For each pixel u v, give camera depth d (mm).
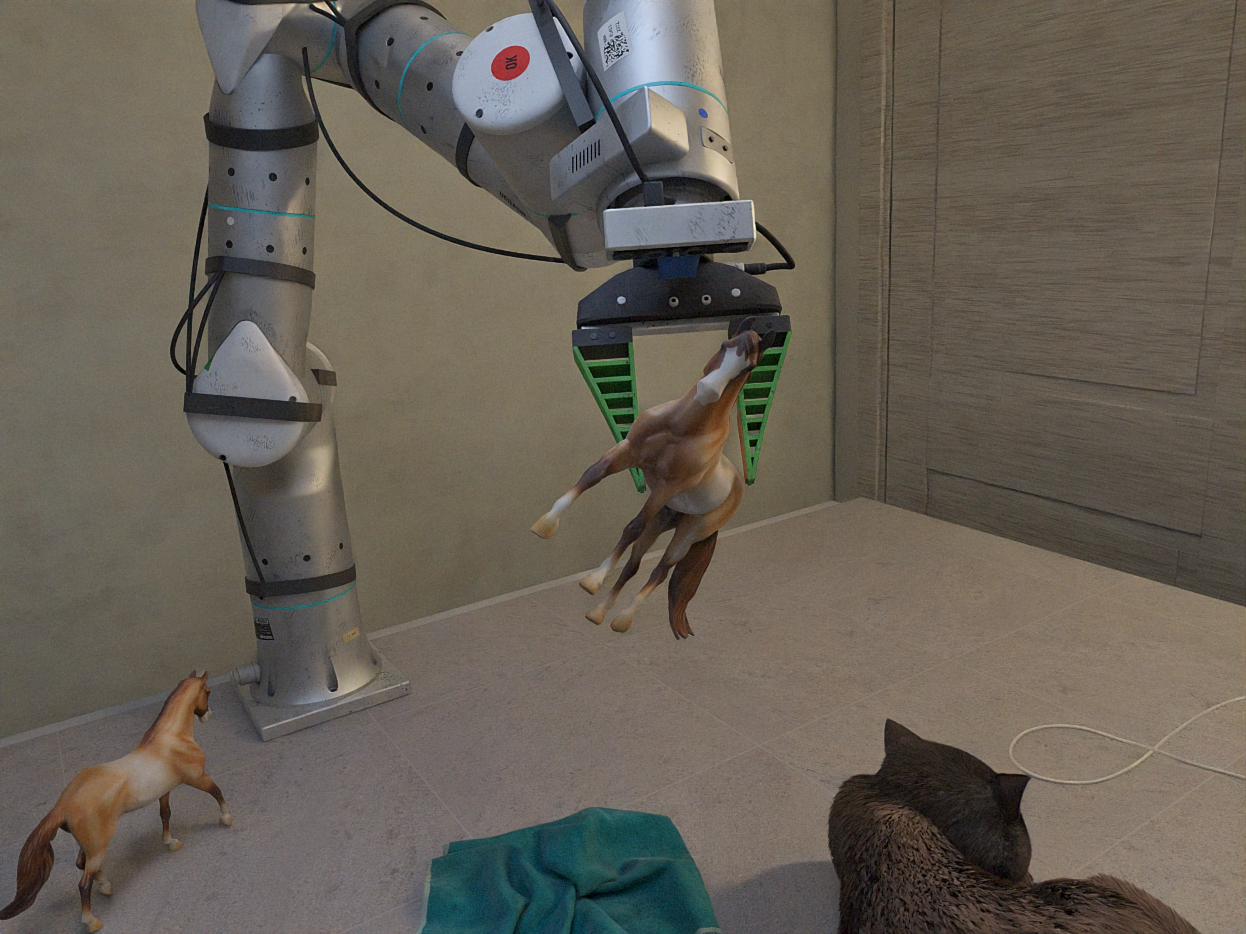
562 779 986
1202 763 952
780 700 1117
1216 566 1581
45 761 1075
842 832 747
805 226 2121
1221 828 856
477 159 820
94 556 1491
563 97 659
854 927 672
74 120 1366
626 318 611
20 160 1342
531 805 945
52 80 1343
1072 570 1445
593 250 813
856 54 2026
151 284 1459
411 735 1086
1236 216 1464
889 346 2102
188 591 1576
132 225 1430
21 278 1370
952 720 1055
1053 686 1114
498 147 689
